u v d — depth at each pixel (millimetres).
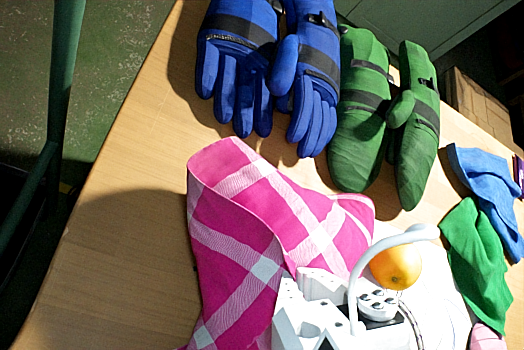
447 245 588
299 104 419
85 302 290
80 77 1081
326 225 313
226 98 404
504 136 1559
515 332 618
